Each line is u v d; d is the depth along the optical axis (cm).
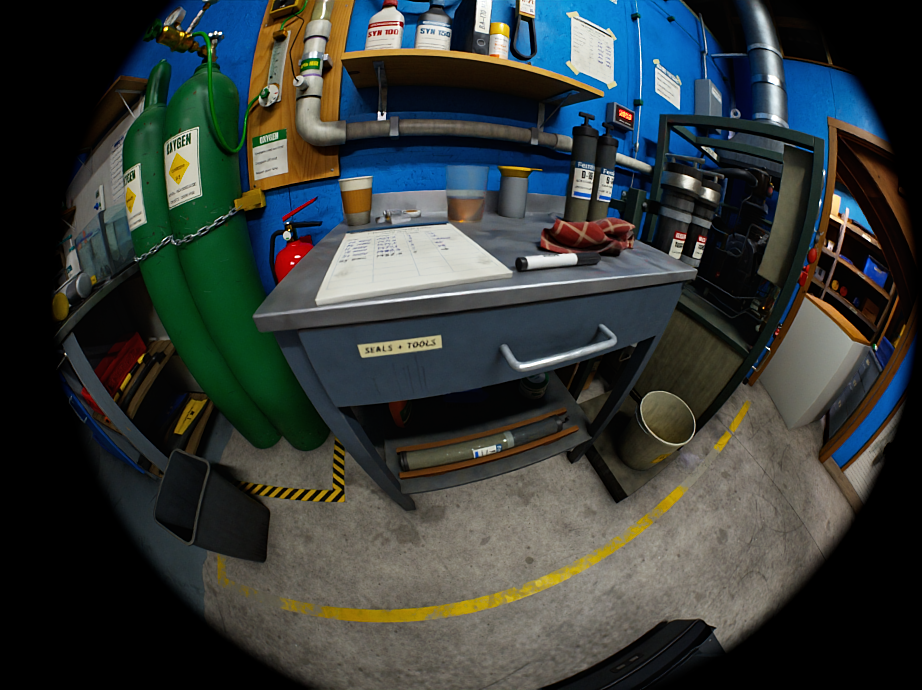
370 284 22.2
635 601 23.2
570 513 60.7
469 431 71.1
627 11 42.4
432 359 26.6
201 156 22.2
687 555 31.5
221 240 34.5
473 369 29.5
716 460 64.3
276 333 20.0
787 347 79.2
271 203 51.7
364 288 21.4
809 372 53.1
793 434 51.2
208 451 47.4
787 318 74.5
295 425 63.7
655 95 68.0
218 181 29.2
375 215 58.5
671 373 80.3
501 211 60.1
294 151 46.4
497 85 51.2
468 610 29.3
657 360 87.9
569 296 28.1
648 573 31.7
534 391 80.6
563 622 22.9
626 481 62.1
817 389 42.2
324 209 59.6
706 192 47.0
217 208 31.2
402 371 26.2
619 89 64.4
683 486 59.4
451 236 38.1
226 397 48.7
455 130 54.7
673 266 37.0
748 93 58.2
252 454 59.1
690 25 43.5
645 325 39.3
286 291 21.3
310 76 31.9
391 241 34.9
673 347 79.8
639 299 34.4
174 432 33.6
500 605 31.2
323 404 26.5
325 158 51.2
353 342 22.4
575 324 31.6
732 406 89.7
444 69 40.6
